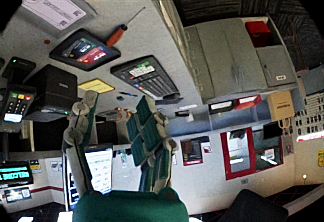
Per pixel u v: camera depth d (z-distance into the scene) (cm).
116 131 168.8
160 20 32.9
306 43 185.9
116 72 52.0
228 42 144.4
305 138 366.7
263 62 134.4
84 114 12.3
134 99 96.8
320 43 170.6
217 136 471.0
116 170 525.5
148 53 47.7
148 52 47.1
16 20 17.2
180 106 140.7
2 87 38.0
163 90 82.6
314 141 337.2
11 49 24.2
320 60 250.9
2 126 28.6
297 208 167.4
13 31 19.4
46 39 28.0
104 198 7.2
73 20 25.3
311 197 162.2
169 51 48.4
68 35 28.0
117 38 33.5
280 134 181.5
